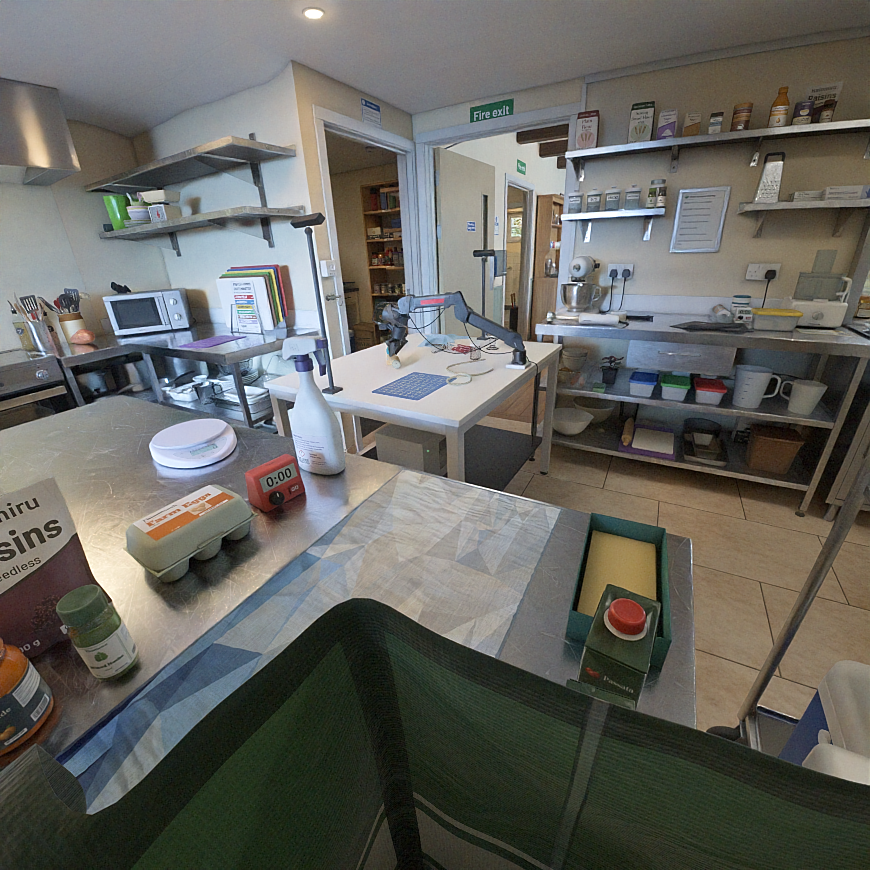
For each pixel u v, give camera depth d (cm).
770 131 172.8
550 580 50.9
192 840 9.2
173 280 297.8
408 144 271.6
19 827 7.8
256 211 188.2
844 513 70.9
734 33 169.8
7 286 221.2
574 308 234.3
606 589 33.9
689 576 50.1
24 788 8.4
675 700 36.3
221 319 285.3
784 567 165.6
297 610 48.1
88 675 40.7
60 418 115.7
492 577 51.7
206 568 55.4
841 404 171.7
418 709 14.5
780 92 170.8
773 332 182.5
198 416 111.5
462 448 132.0
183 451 85.2
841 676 71.1
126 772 32.3
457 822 17.2
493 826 16.2
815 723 75.0
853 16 151.7
